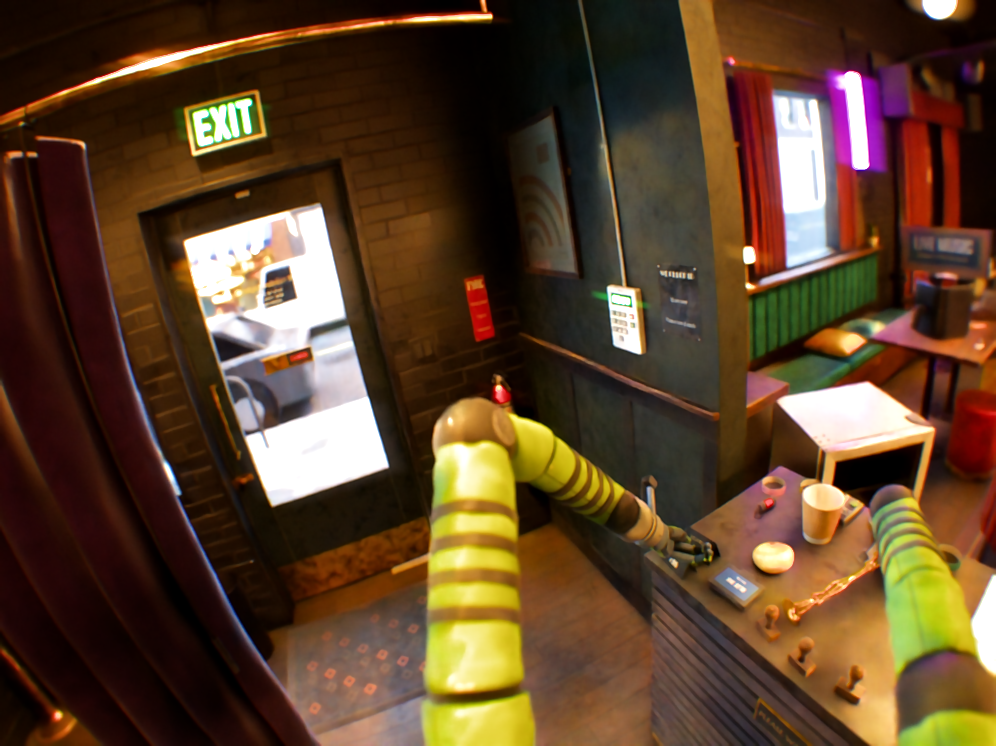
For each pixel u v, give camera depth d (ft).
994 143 13.037
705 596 2.848
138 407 2.470
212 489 6.092
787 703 2.155
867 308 12.298
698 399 4.020
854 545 2.808
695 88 2.995
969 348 6.077
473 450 1.647
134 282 5.096
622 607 6.360
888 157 11.685
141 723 2.174
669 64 3.113
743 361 3.789
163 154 4.900
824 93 9.651
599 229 4.751
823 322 10.777
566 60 4.289
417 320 6.873
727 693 2.740
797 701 2.073
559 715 4.889
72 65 4.029
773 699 2.274
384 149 6.113
